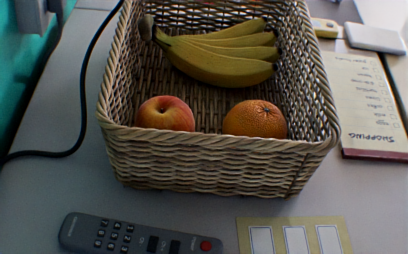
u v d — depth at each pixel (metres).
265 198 0.508
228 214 0.493
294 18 0.631
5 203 0.468
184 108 0.500
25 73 0.605
